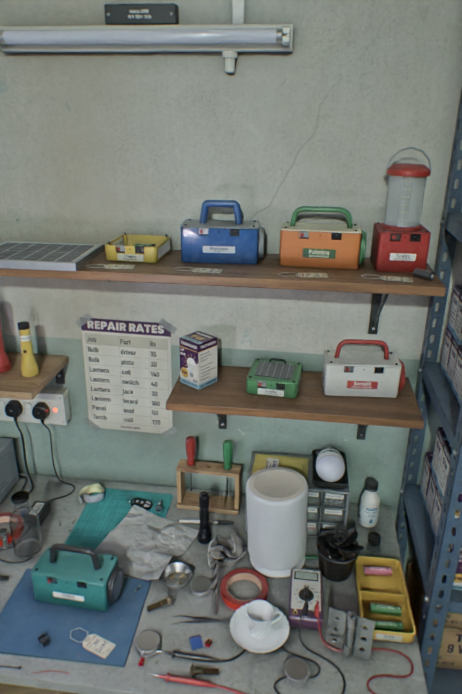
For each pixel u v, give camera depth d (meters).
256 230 1.215
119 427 1.589
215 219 1.331
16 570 1.332
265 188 1.288
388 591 1.278
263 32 1.109
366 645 1.109
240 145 1.260
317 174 1.262
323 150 1.241
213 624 1.197
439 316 1.337
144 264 1.240
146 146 1.288
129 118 1.269
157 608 1.234
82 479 1.659
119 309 1.451
